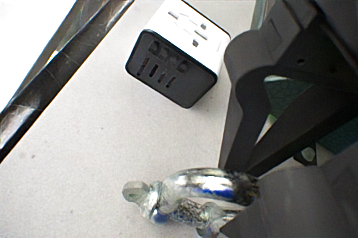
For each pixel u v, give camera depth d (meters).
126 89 0.178
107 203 0.138
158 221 0.133
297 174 0.051
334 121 0.093
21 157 0.129
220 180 0.096
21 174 0.126
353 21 0.051
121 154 0.155
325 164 0.050
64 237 0.122
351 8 0.052
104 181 0.143
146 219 0.144
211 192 0.096
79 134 0.148
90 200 0.135
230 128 0.101
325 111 0.092
